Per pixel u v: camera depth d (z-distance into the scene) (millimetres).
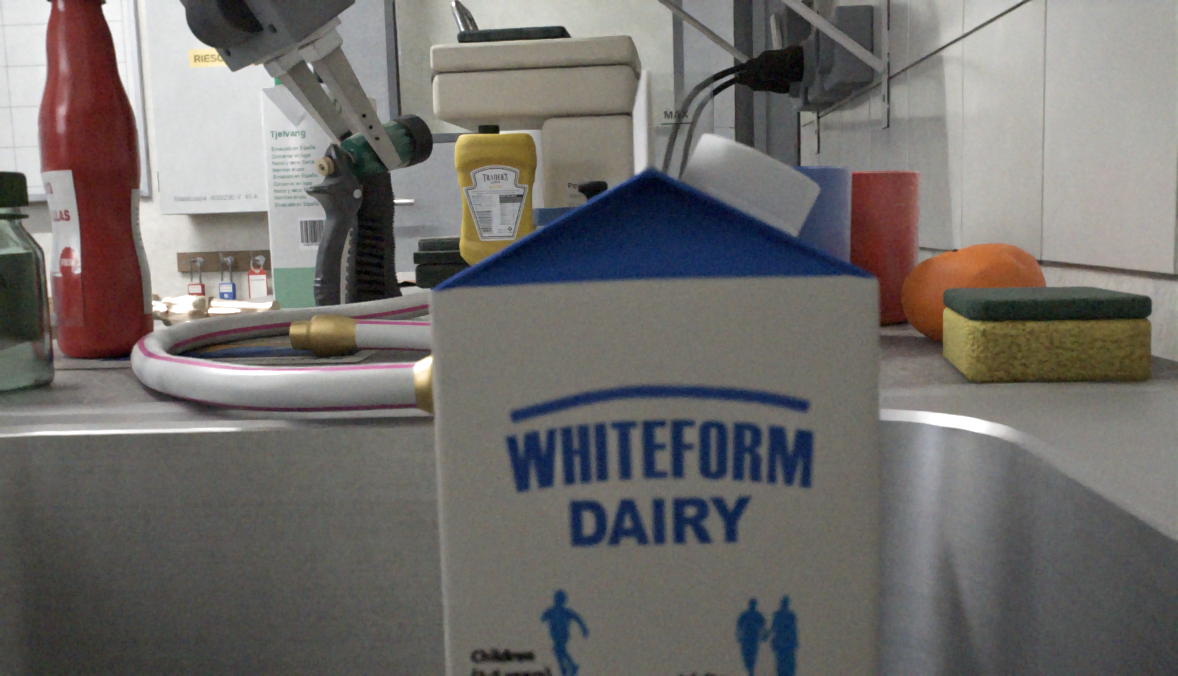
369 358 542
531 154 920
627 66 971
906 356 489
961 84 736
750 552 193
